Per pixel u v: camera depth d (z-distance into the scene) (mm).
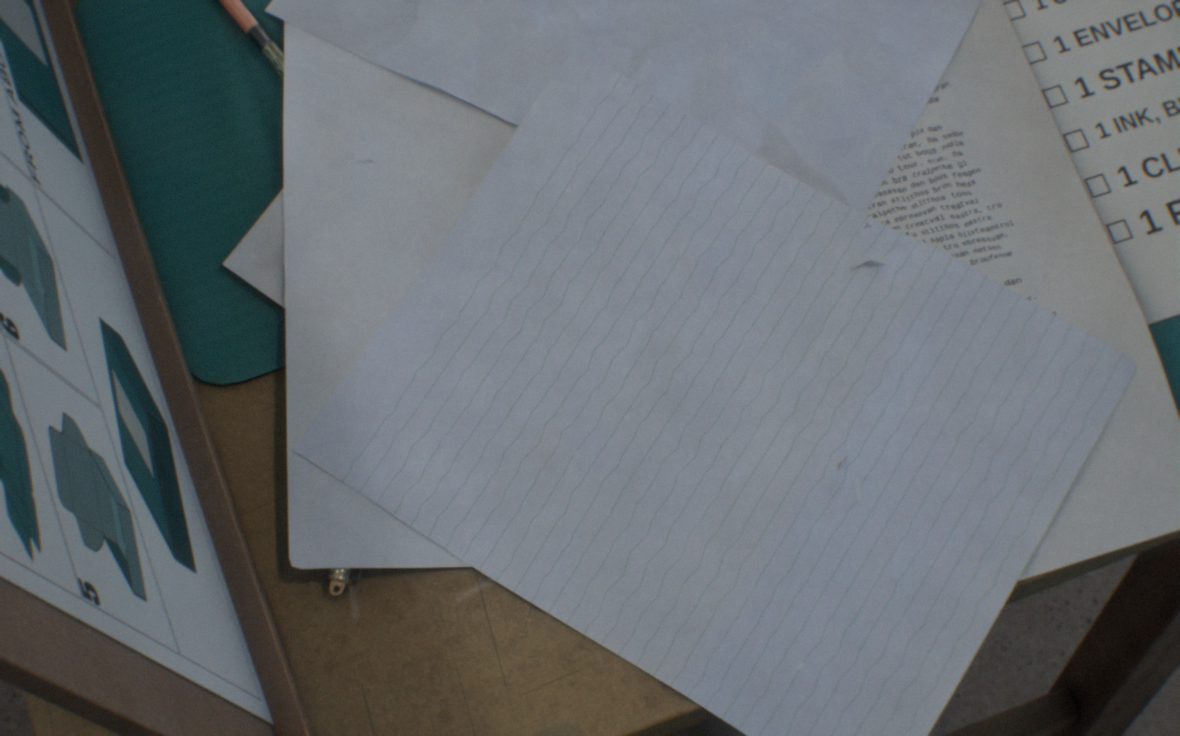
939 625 955
